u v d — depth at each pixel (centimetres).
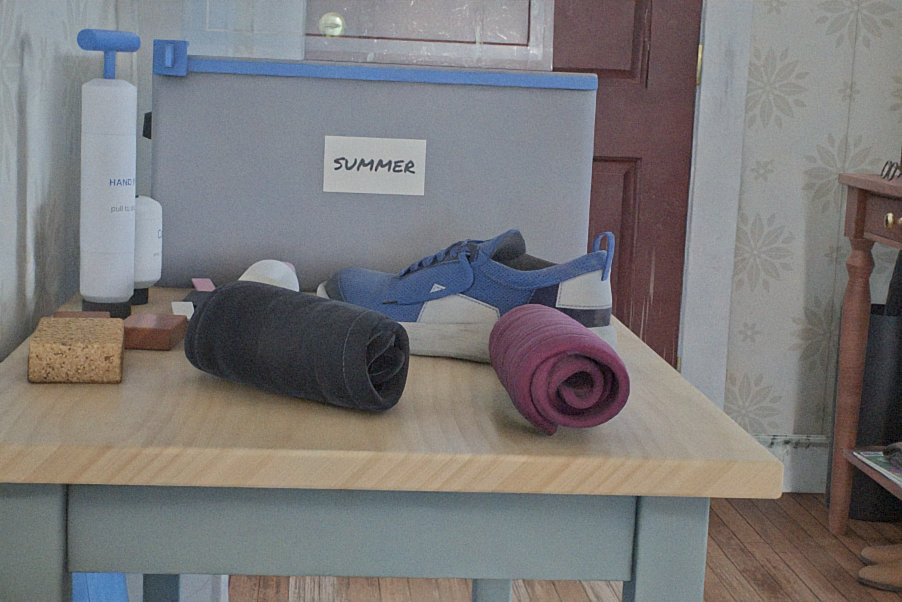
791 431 377.8
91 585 157.6
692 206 365.6
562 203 155.3
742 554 327.0
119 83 130.4
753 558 324.6
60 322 114.9
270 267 133.9
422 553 98.5
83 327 113.2
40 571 95.4
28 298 135.8
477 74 152.3
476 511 98.4
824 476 378.7
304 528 97.6
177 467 91.5
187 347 109.7
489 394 110.4
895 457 320.0
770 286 371.7
